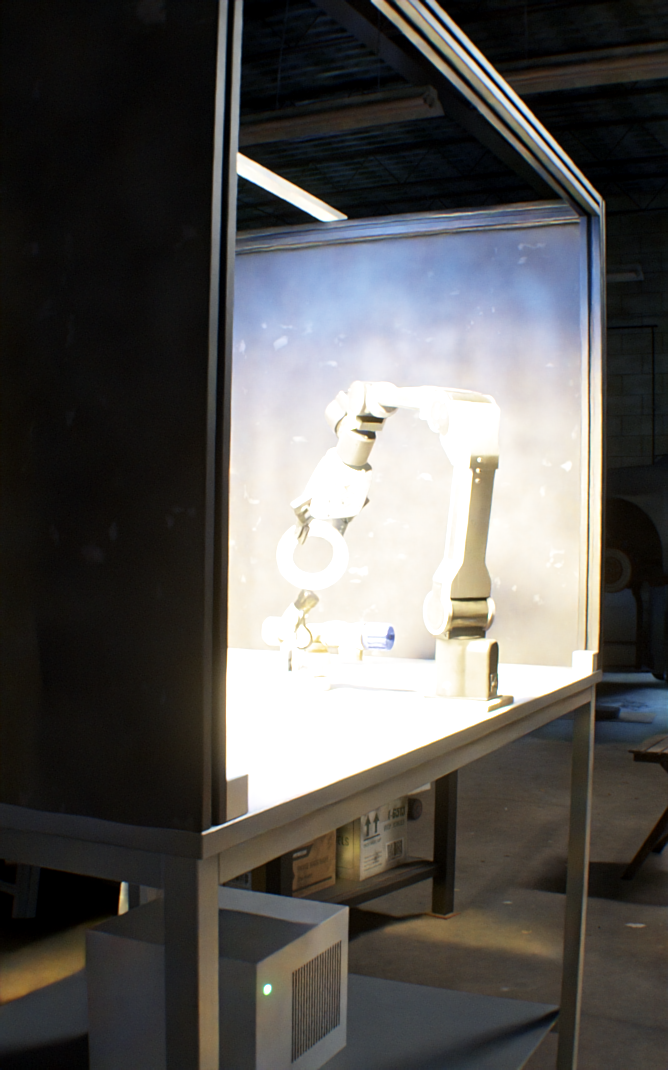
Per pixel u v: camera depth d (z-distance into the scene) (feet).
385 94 21.533
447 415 5.444
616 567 24.845
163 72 3.071
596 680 7.147
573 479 7.377
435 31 4.521
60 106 3.208
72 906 11.688
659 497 24.168
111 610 3.131
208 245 3.018
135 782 3.096
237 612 8.402
